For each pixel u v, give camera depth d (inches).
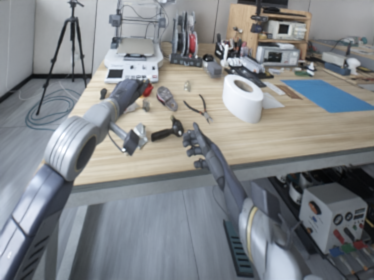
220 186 9.21
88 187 11.85
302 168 16.57
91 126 9.03
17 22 49.23
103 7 45.70
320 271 22.05
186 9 50.70
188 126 17.95
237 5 46.90
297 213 23.68
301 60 40.82
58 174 7.44
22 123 39.90
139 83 15.90
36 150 33.90
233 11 48.67
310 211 21.86
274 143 16.91
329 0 61.87
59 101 48.61
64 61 60.33
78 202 12.18
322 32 62.72
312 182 25.88
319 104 24.66
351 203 20.70
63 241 22.32
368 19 67.00
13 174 29.34
